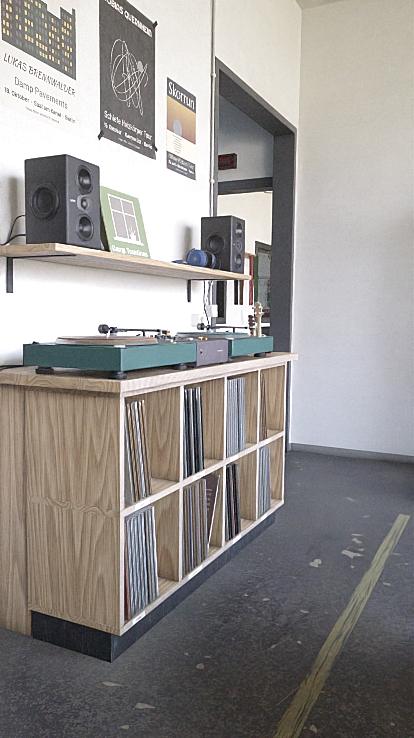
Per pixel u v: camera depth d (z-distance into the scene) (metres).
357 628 2.064
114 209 2.483
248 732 1.546
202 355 2.140
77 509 1.844
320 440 4.668
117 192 2.531
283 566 2.562
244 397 2.577
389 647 1.949
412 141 4.213
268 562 2.601
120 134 2.548
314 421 4.678
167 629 2.041
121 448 1.762
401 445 4.399
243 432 2.597
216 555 2.391
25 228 1.906
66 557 1.877
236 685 1.739
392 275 4.338
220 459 2.415
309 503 3.427
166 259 2.936
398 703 1.670
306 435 4.716
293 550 2.738
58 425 1.853
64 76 2.223
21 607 1.998
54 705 1.644
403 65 4.204
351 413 4.545
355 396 4.522
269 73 3.994
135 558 1.877
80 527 1.844
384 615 2.156
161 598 2.016
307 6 4.440
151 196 2.788
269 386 3.061
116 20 2.487
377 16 4.257
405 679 1.780
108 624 1.823
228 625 2.071
